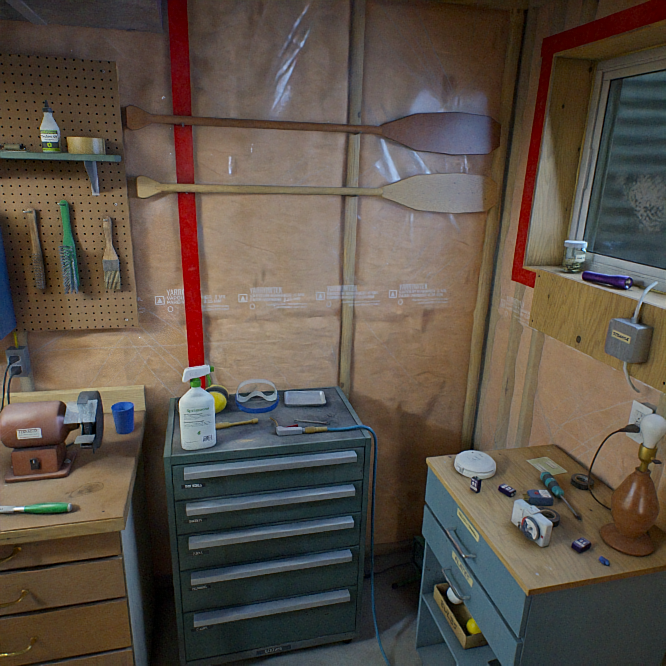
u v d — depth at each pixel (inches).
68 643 61.58
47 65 64.16
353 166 78.24
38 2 54.23
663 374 56.47
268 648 78.16
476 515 58.94
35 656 61.06
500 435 90.26
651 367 57.95
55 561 58.00
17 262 69.99
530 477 66.61
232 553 71.55
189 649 74.76
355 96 75.29
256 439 69.86
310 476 70.75
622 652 55.64
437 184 81.41
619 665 56.21
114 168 69.32
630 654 56.07
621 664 56.24
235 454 67.08
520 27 77.86
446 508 65.44
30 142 66.19
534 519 54.39
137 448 69.28
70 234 69.81
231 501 68.24
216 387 77.74
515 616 51.36
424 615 78.04
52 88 65.00
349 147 77.51
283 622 77.33
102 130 67.66
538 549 53.94
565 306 71.27
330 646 82.44
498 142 81.44
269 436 70.74
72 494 59.07
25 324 72.58
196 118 70.26
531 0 76.36
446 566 66.21
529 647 51.82
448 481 65.20
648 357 58.29
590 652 54.35
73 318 73.84
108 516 55.63
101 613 61.40
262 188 74.96
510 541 54.98
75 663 62.65
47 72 64.38
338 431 72.65
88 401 61.35
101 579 60.04
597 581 50.63
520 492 63.43
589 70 73.68
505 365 87.40
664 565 52.31
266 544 72.42
